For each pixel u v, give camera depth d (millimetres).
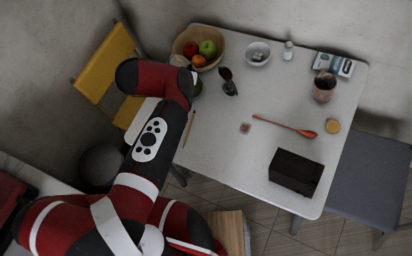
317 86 1250
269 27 1374
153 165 632
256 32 1438
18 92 1355
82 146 1827
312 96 1246
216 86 1358
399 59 1214
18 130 1414
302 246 1728
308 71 1306
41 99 1471
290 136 1205
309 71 1305
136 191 600
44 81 1454
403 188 1306
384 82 1355
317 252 1702
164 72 769
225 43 1444
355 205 1311
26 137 1464
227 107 1306
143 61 798
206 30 1428
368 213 1290
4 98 1306
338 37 1253
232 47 1428
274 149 1195
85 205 739
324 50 1348
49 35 1401
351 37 1225
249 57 1371
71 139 1729
